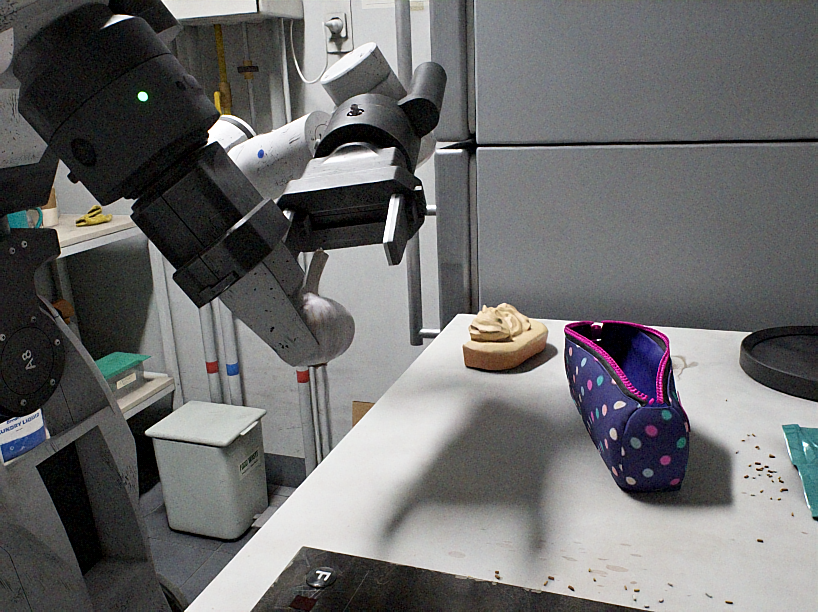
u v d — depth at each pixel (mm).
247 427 1992
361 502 582
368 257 1958
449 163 1047
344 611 454
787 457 620
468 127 1033
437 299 1926
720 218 947
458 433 689
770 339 845
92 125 385
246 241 397
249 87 1845
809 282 934
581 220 1008
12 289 643
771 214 925
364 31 1782
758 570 482
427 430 698
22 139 612
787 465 607
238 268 392
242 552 526
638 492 576
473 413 729
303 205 571
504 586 470
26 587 679
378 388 2068
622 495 575
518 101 989
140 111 387
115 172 393
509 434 682
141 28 402
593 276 1025
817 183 898
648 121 942
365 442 680
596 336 744
